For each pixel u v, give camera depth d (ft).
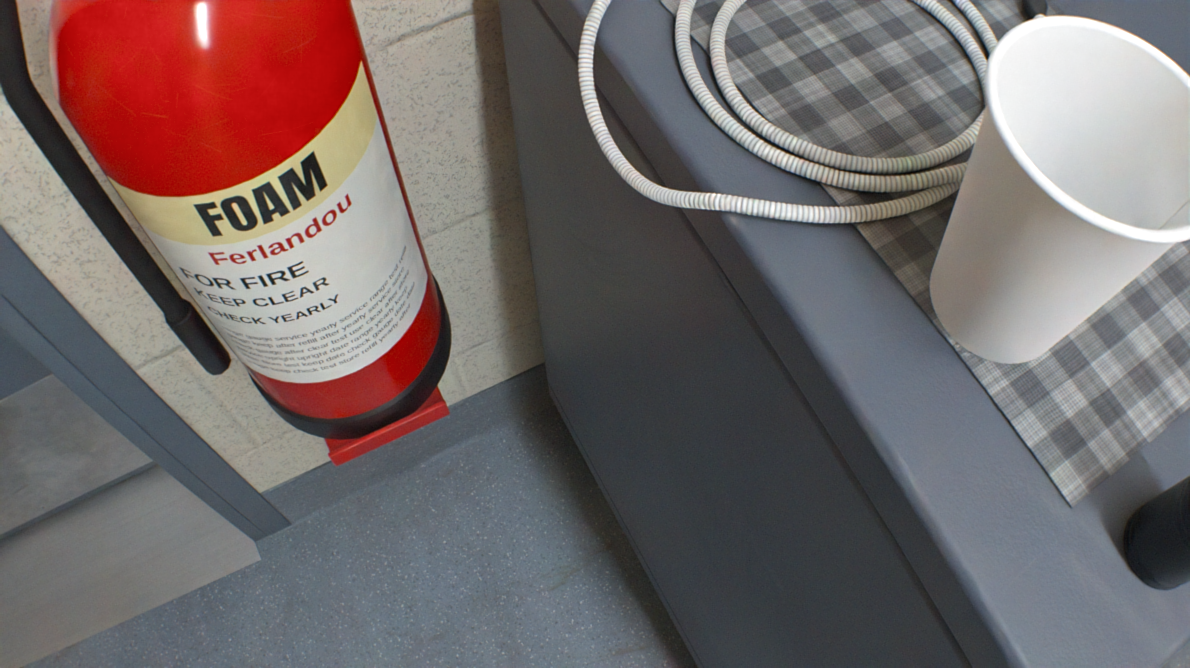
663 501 2.459
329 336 1.724
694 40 1.393
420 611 3.572
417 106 2.140
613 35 1.397
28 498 3.456
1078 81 0.975
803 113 1.321
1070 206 0.797
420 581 3.627
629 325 1.990
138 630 3.498
